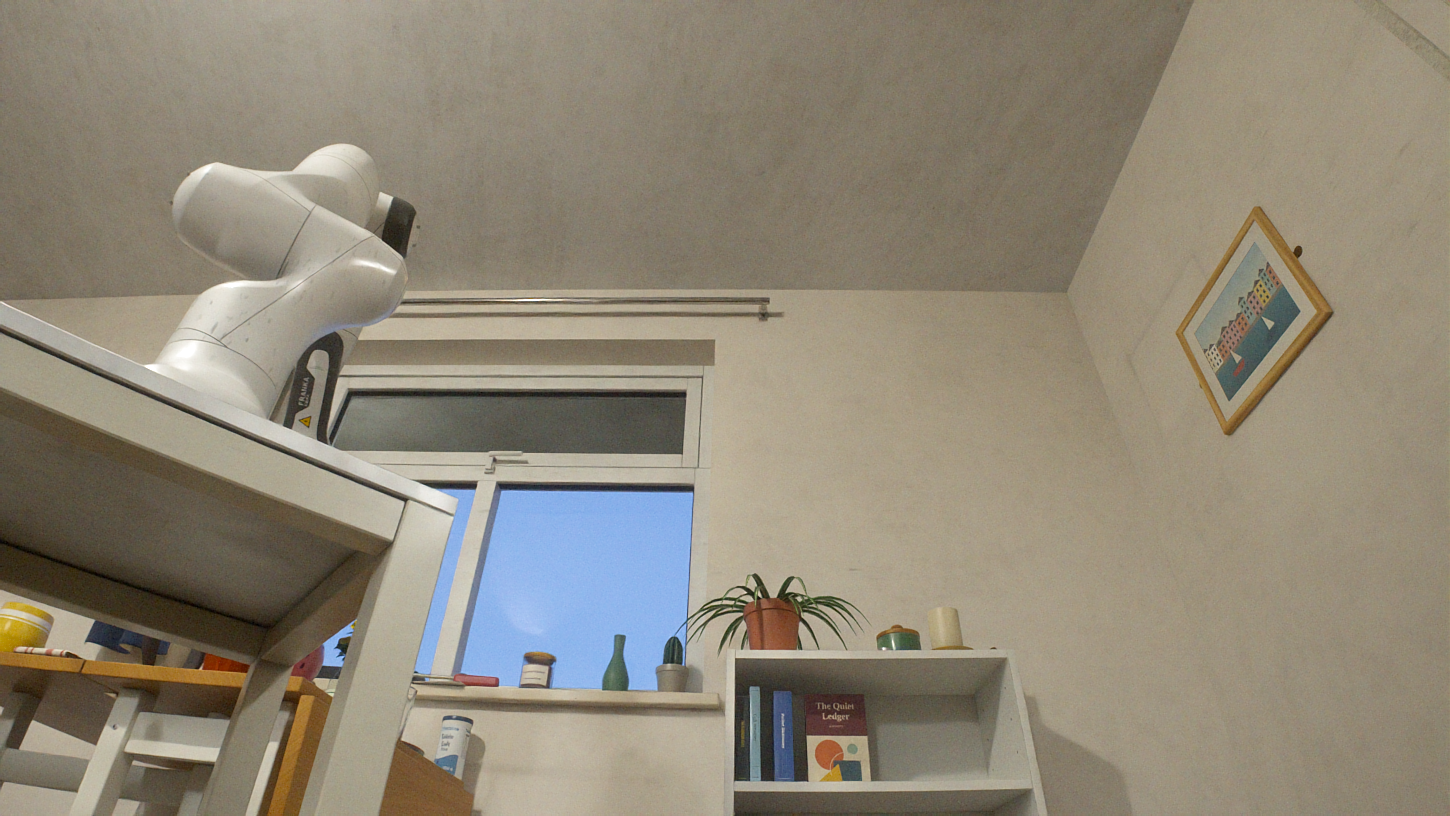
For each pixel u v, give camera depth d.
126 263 2.463
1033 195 2.214
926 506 2.001
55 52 1.831
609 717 1.659
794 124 2.046
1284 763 1.404
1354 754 1.221
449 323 2.467
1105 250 2.242
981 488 2.034
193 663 1.102
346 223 0.790
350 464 0.507
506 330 2.442
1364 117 1.216
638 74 1.933
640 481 2.215
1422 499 1.108
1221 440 1.667
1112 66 1.875
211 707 1.047
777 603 1.556
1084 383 2.269
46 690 1.048
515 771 1.584
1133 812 1.505
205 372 0.570
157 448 0.423
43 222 2.307
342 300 0.760
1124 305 2.128
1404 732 1.114
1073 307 2.476
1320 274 1.346
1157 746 1.589
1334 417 1.312
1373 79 1.188
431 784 1.304
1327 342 1.330
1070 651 1.737
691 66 1.914
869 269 2.468
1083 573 1.866
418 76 1.934
